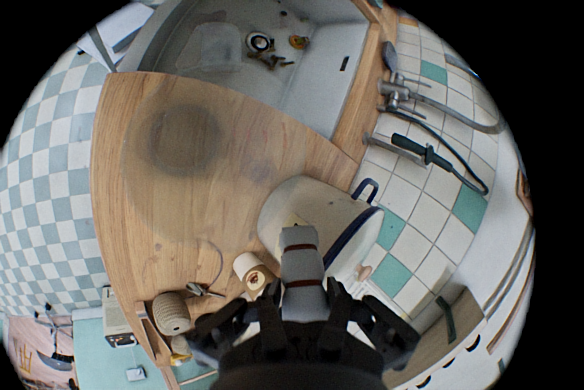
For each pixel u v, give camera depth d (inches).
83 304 36.51
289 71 14.14
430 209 11.30
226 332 4.10
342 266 8.96
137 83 3.60
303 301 5.60
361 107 11.18
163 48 6.16
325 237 8.78
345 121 12.43
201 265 12.82
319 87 12.81
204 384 38.73
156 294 11.72
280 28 8.44
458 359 6.49
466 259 8.17
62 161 15.70
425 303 12.00
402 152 11.36
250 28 7.71
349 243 8.08
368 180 8.28
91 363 25.19
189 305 14.94
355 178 17.83
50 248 21.39
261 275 12.86
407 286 13.97
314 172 13.57
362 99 10.52
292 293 5.88
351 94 10.88
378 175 15.53
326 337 2.68
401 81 7.57
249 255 14.64
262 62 12.07
